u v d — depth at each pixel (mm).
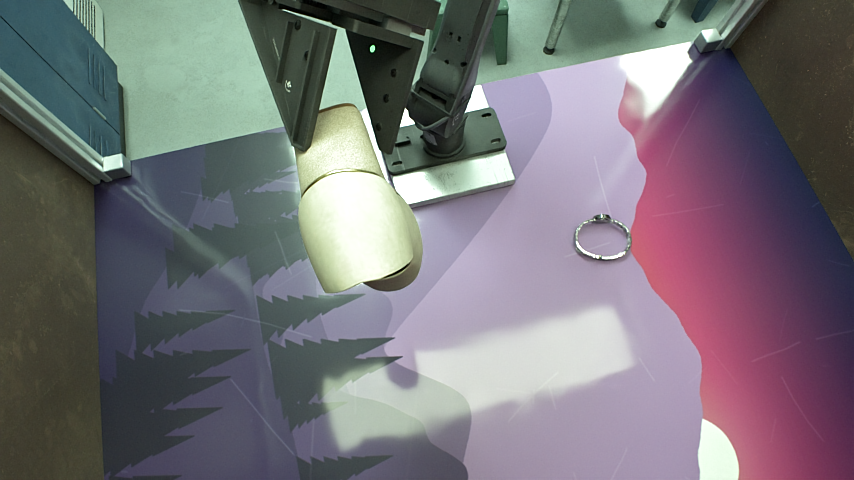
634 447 634
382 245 258
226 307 699
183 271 718
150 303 701
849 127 682
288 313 696
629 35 1913
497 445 636
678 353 676
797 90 750
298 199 758
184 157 784
